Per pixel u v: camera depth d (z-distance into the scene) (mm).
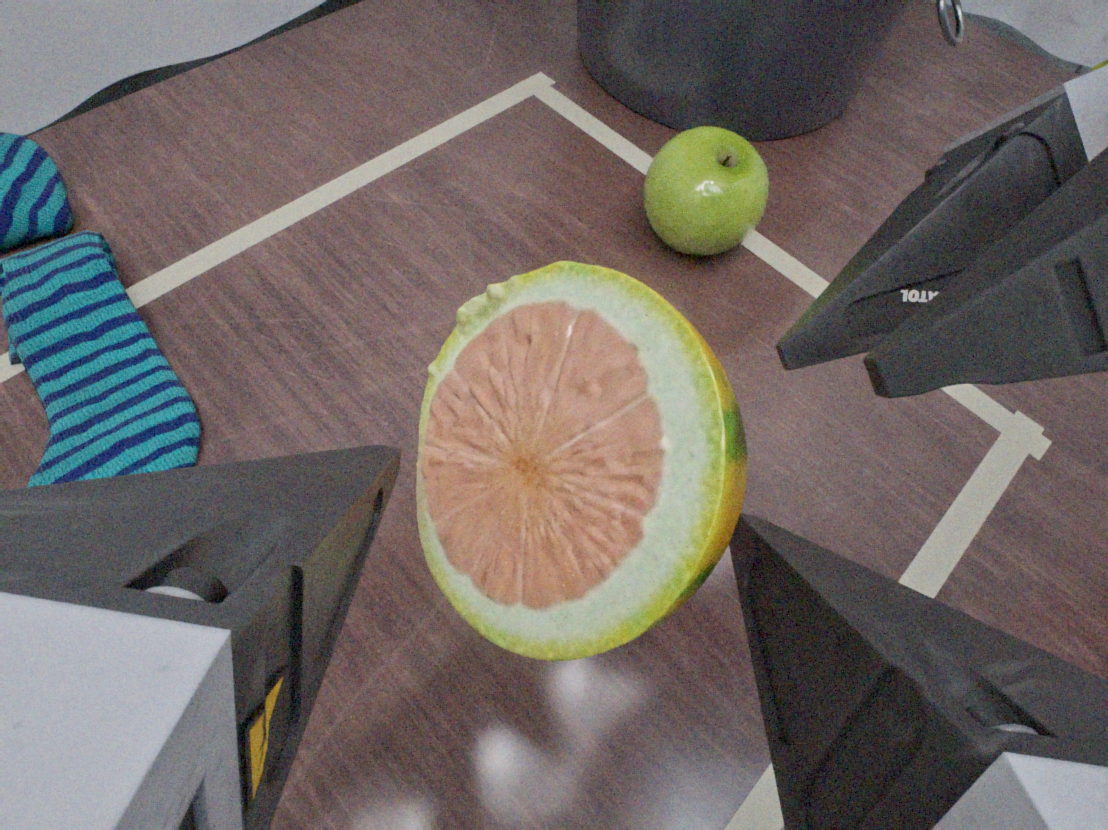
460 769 263
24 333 332
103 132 437
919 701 63
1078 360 67
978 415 367
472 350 112
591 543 93
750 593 105
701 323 388
